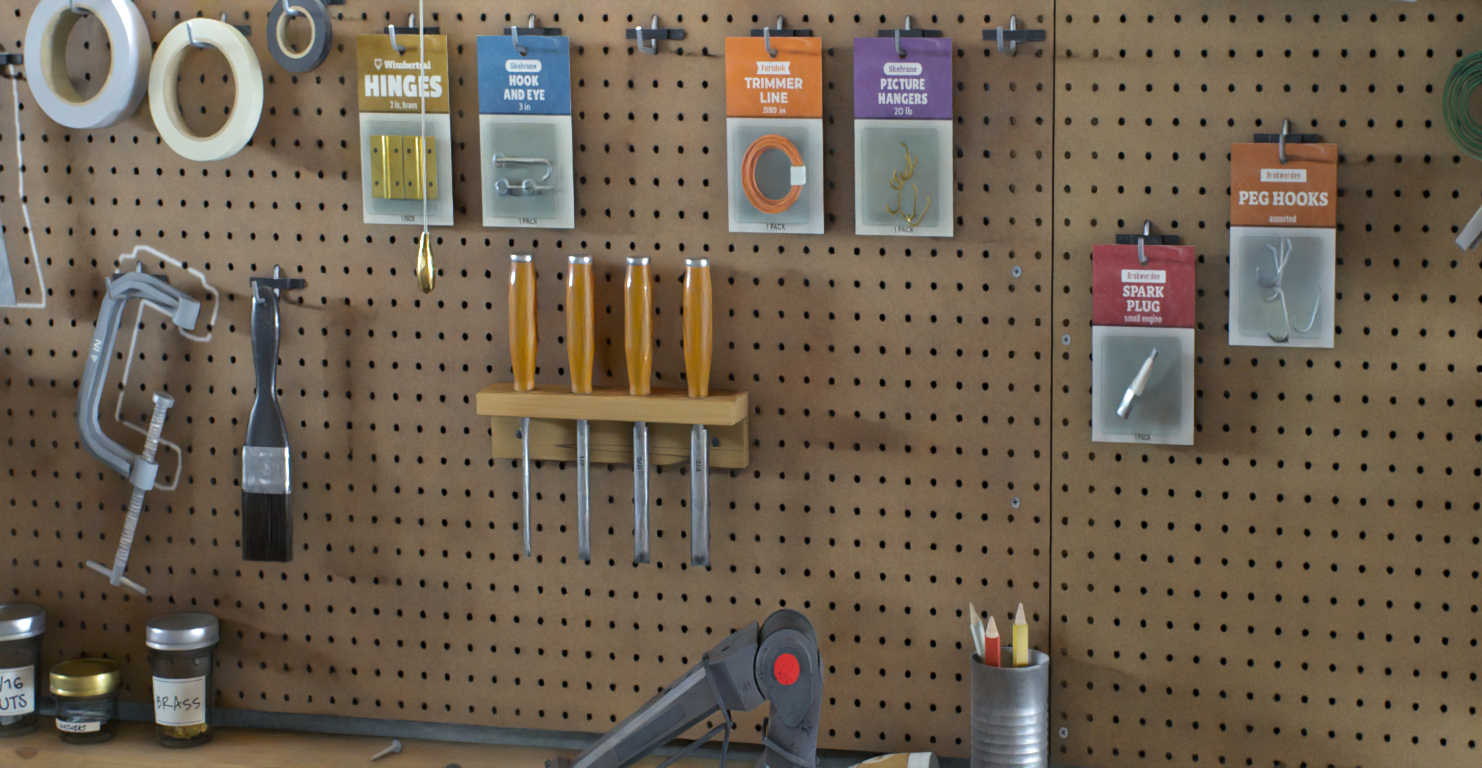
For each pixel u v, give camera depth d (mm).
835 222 2728
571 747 2881
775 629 2603
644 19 2753
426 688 2886
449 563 2865
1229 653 2678
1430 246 2593
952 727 2753
